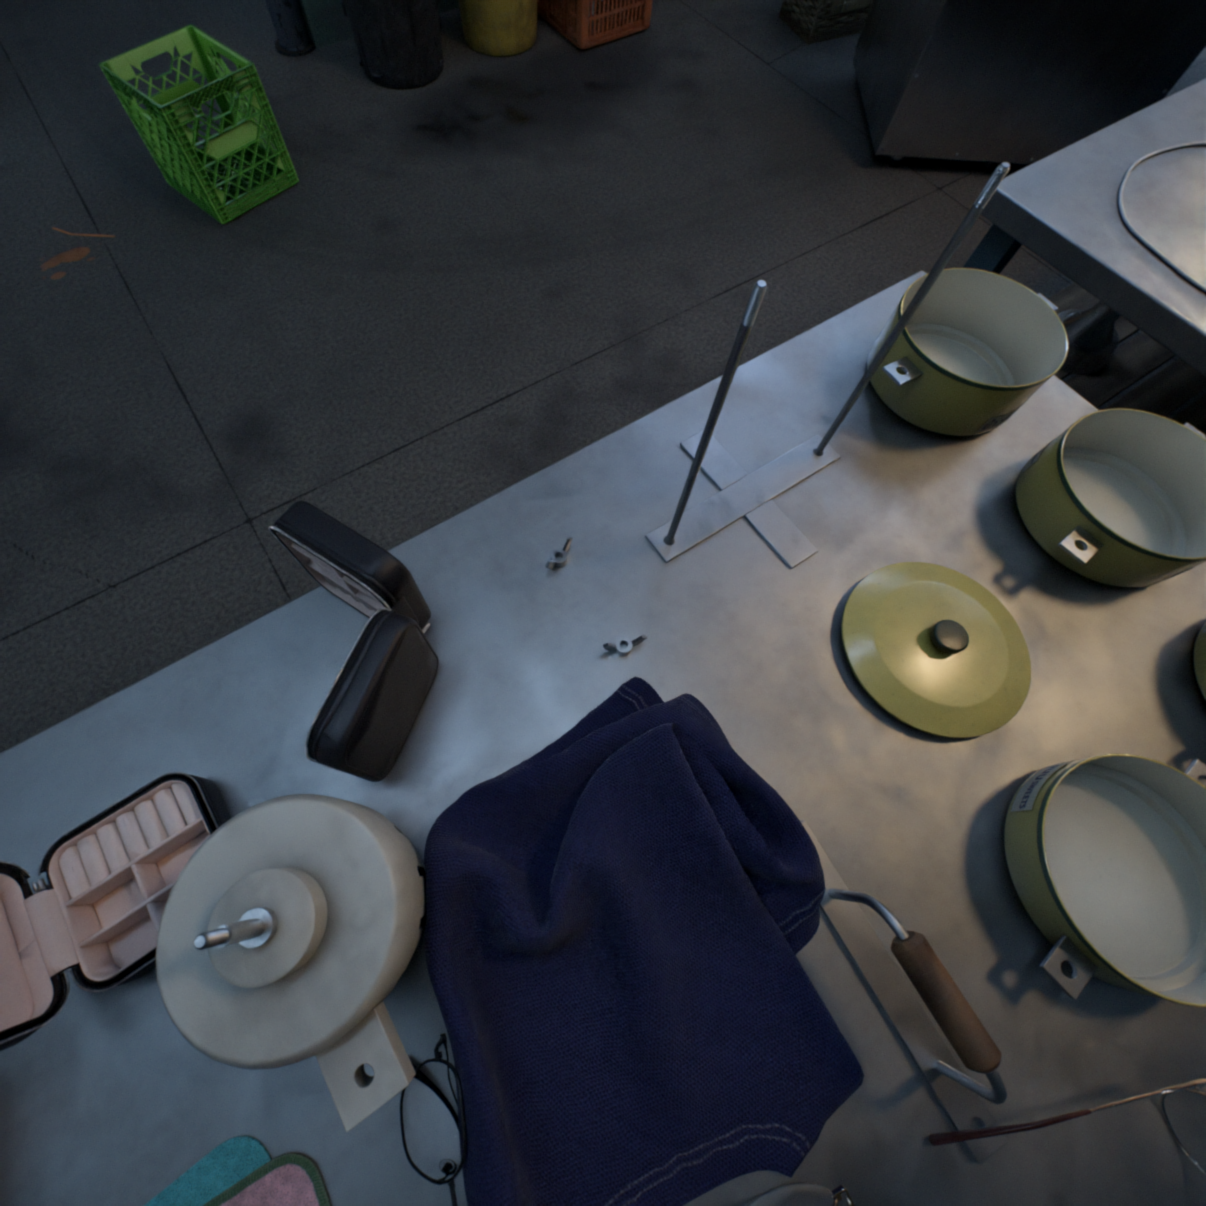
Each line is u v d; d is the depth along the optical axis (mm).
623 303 1698
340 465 1450
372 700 316
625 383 1578
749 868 352
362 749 325
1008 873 375
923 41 1668
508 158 1953
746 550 464
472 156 1952
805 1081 325
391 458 1462
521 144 1985
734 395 527
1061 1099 329
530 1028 332
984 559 466
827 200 1907
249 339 1607
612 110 2077
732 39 2285
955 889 370
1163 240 627
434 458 1465
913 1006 342
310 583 1322
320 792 384
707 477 491
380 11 1886
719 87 2151
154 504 1393
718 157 1984
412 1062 328
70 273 1690
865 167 1982
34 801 378
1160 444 472
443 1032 334
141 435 1471
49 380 1533
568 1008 334
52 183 1845
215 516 1384
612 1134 316
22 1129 313
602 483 486
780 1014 337
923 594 435
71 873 341
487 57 2192
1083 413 528
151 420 1490
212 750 393
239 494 1410
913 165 1993
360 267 1730
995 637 423
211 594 1305
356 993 260
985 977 352
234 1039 253
